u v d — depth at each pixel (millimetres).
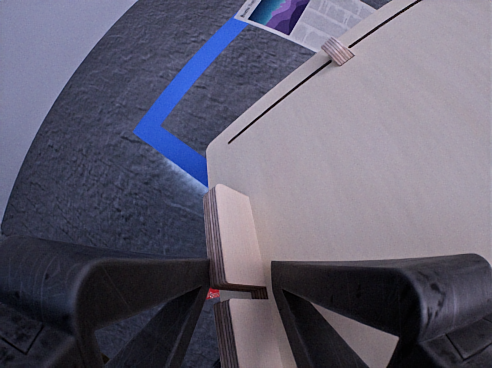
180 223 398
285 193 104
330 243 82
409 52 79
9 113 290
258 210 112
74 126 393
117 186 396
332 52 100
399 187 70
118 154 395
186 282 61
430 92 69
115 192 396
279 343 80
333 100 102
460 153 57
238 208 109
